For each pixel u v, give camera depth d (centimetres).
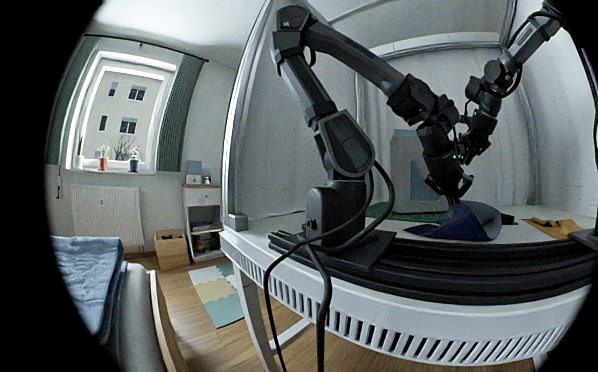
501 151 58.0
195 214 146.3
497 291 7.5
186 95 121.8
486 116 26.6
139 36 50.4
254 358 40.9
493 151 61.4
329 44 23.4
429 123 26.8
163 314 25.9
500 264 12.1
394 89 24.8
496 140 59.0
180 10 56.0
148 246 93.4
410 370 32.8
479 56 58.6
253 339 34.5
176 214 127.6
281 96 54.7
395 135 59.5
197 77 130.9
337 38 22.3
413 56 86.9
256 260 21.4
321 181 74.4
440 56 75.4
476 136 32.1
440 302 10.6
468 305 8.8
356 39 138.2
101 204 47.7
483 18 57.7
